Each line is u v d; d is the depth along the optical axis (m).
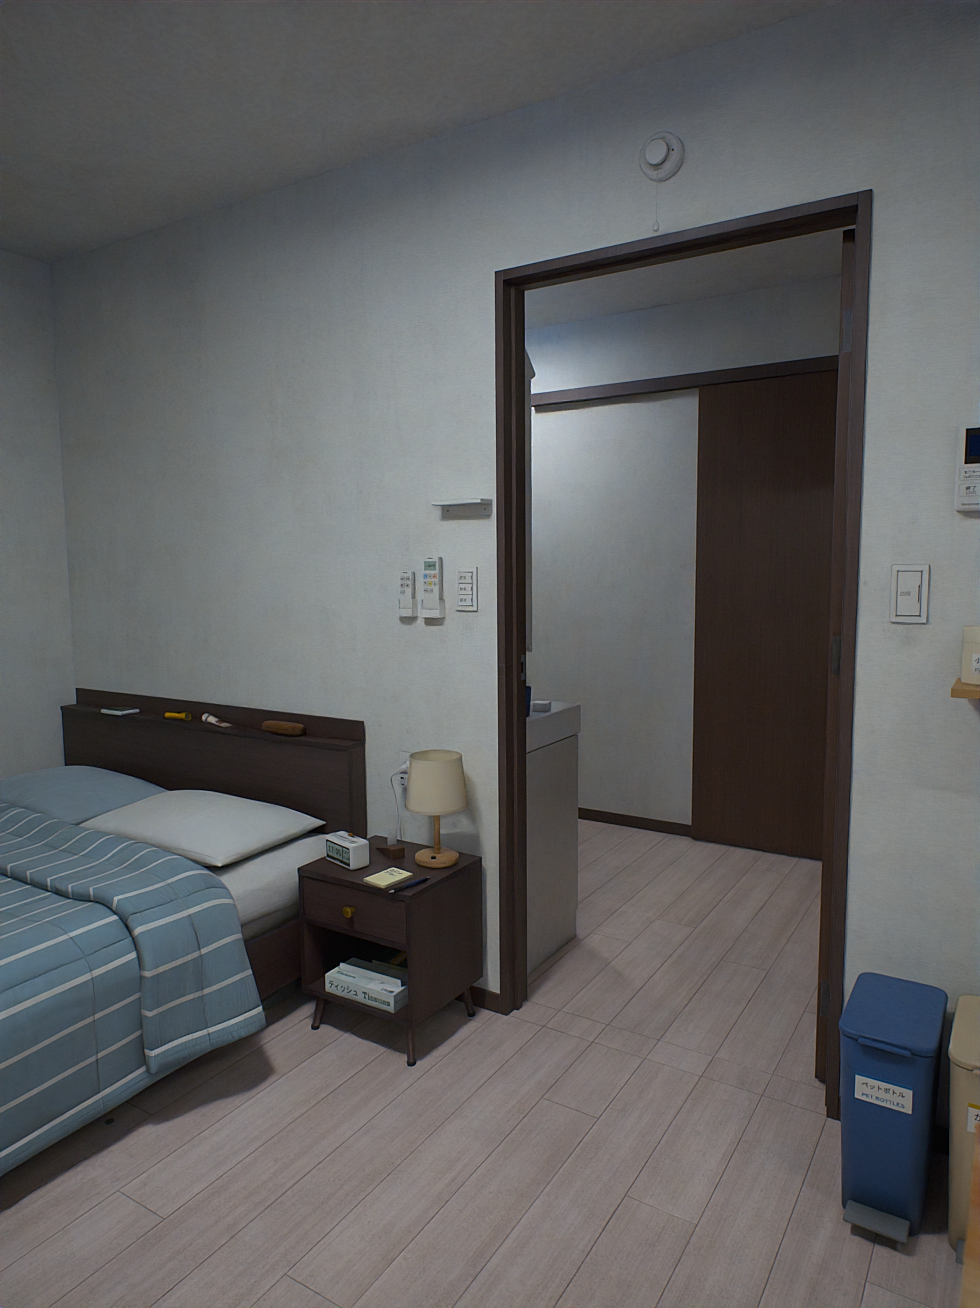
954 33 1.657
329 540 2.625
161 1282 1.537
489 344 2.265
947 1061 1.835
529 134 2.148
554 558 4.235
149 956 1.898
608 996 2.535
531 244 2.173
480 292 2.265
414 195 2.346
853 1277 1.535
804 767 3.644
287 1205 1.719
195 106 2.133
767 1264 1.565
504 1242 1.621
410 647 2.498
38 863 2.205
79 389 3.211
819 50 1.785
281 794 2.715
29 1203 1.731
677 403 3.836
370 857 2.394
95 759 3.228
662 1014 2.431
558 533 4.211
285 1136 1.927
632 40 1.879
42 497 3.255
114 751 3.161
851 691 1.861
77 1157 1.864
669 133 1.940
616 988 2.582
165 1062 1.921
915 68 1.697
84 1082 1.819
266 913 2.303
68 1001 1.777
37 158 2.398
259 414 2.731
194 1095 2.079
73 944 1.836
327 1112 2.010
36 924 1.884
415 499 2.439
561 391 4.070
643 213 2.013
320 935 2.389
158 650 3.108
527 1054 2.239
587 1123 1.962
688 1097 2.055
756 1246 1.606
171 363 2.928
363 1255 1.593
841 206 1.783
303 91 2.070
